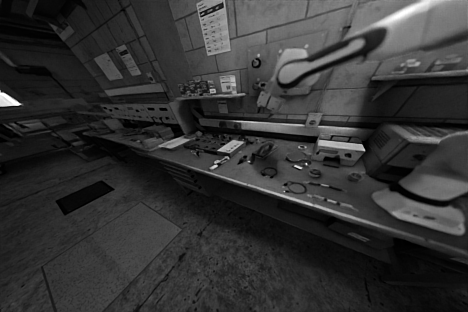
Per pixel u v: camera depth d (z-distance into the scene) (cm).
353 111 78.5
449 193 35.5
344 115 82.1
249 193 138.0
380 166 57.8
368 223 44.5
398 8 49.7
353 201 52.8
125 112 173.1
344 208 50.3
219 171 78.4
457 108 60.0
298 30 65.5
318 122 85.6
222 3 71.0
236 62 89.0
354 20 56.0
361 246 87.8
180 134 150.1
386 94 67.2
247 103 107.0
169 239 114.9
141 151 131.1
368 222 44.8
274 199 128.5
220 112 126.5
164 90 135.0
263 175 71.0
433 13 22.9
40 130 525.9
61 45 993.9
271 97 58.5
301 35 66.2
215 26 79.7
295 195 57.7
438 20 23.1
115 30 115.7
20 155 249.1
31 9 124.0
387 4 50.2
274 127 106.2
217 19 76.8
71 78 1078.5
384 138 62.0
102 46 137.4
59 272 98.7
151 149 116.3
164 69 121.4
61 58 1010.8
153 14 91.6
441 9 22.3
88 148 280.0
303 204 54.3
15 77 884.6
